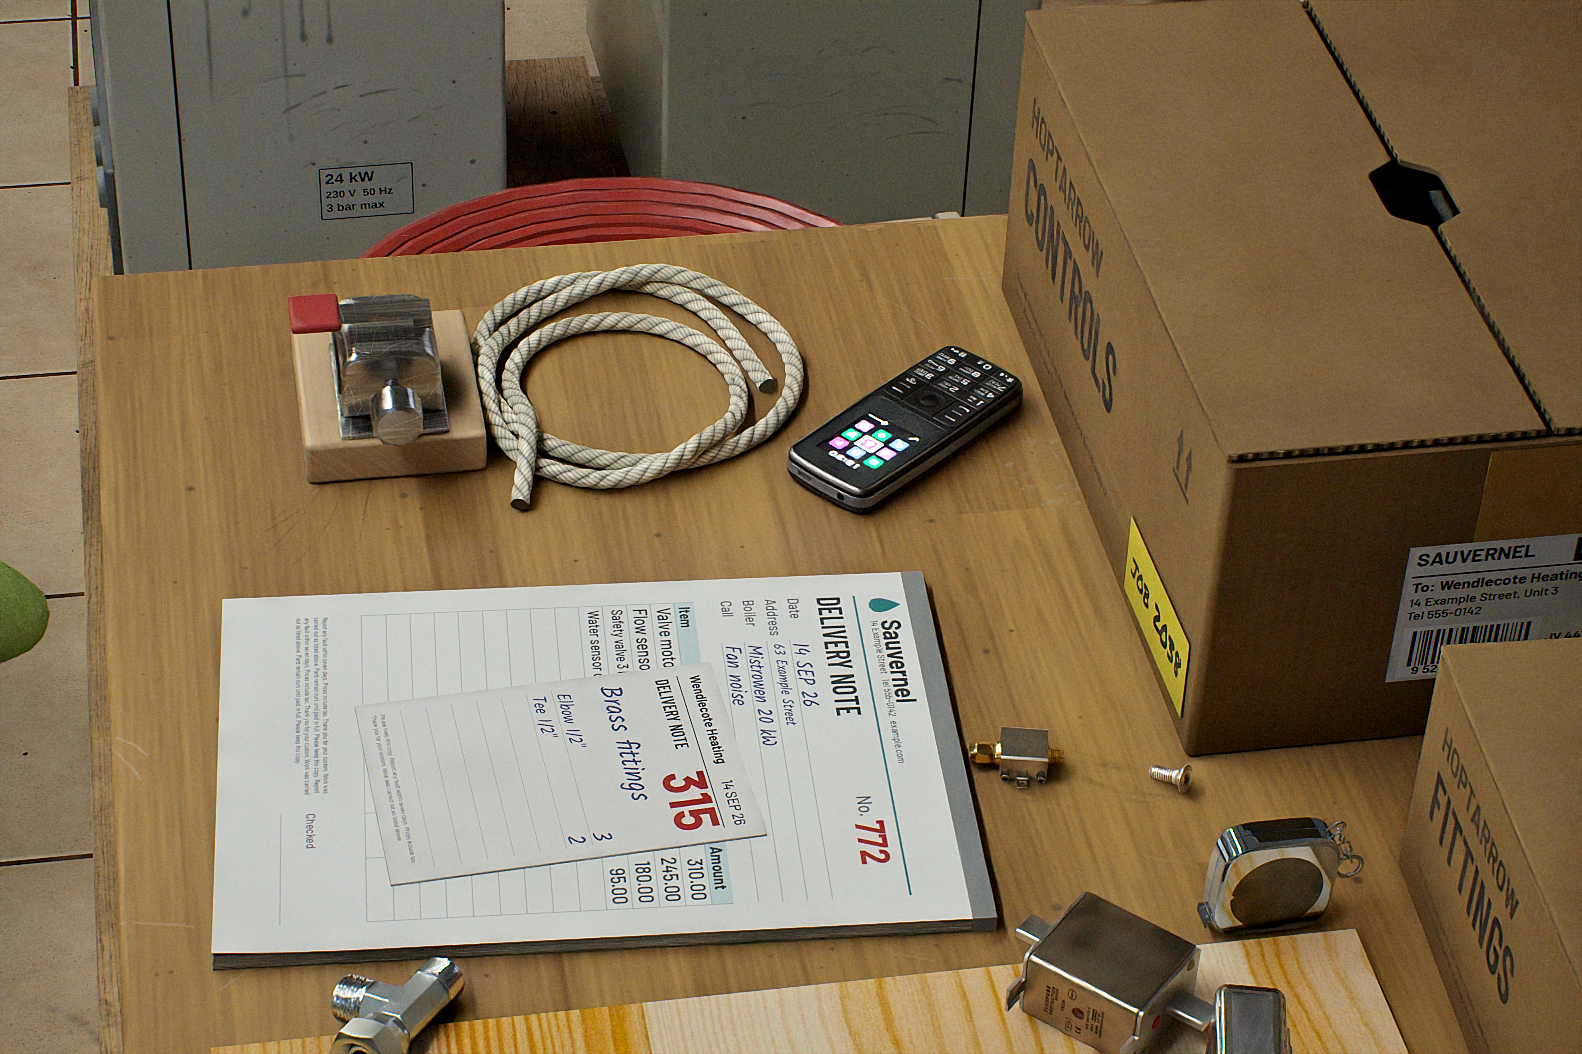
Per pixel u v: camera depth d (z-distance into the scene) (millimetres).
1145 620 1457
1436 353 1380
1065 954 1281
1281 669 1395
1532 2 1603
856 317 1654
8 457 2880
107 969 2230
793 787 1384
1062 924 1293
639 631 1456
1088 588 1500
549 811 1366
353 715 1408
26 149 3249
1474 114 1523
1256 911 1329
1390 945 1337
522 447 1538
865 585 1485
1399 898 1357
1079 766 1411
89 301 2810
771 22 2669
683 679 1431
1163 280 1413
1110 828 1382
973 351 1635
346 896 1327
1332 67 1550
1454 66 1555
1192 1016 1276
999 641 1470
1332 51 1617
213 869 1346
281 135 2644
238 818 1358
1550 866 1209
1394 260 1431
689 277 1650
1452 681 1292
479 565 1497
